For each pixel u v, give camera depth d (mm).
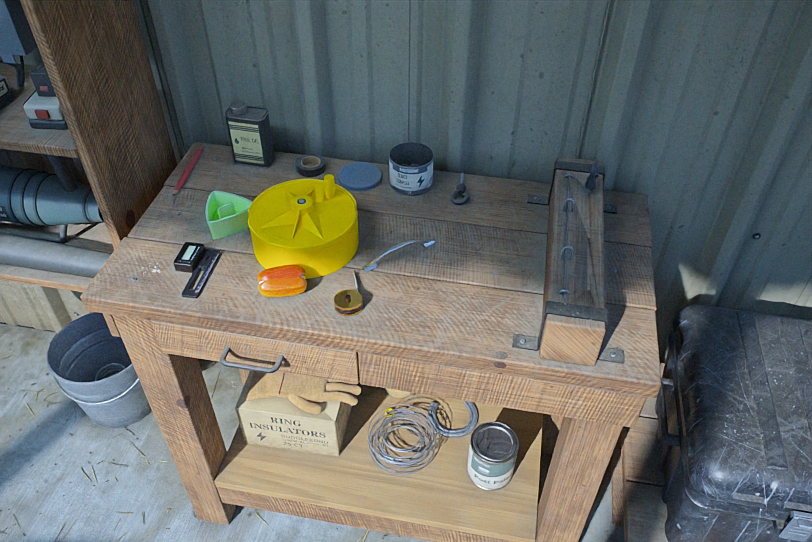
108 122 1341
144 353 1342
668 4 1221
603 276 1141
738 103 1318
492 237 1346
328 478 1665
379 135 1520
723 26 1229
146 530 1799
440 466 1691
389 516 1609
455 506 1616
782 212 1460
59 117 1311
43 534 1789
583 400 1160
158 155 1545
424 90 1424
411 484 1655
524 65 1346
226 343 1238
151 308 1207
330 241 1217
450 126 1434
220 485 1663
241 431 1757
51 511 1834
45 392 2109
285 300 1220
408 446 1730
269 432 1679
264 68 1454
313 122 1490
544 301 1176
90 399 1885
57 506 1844
